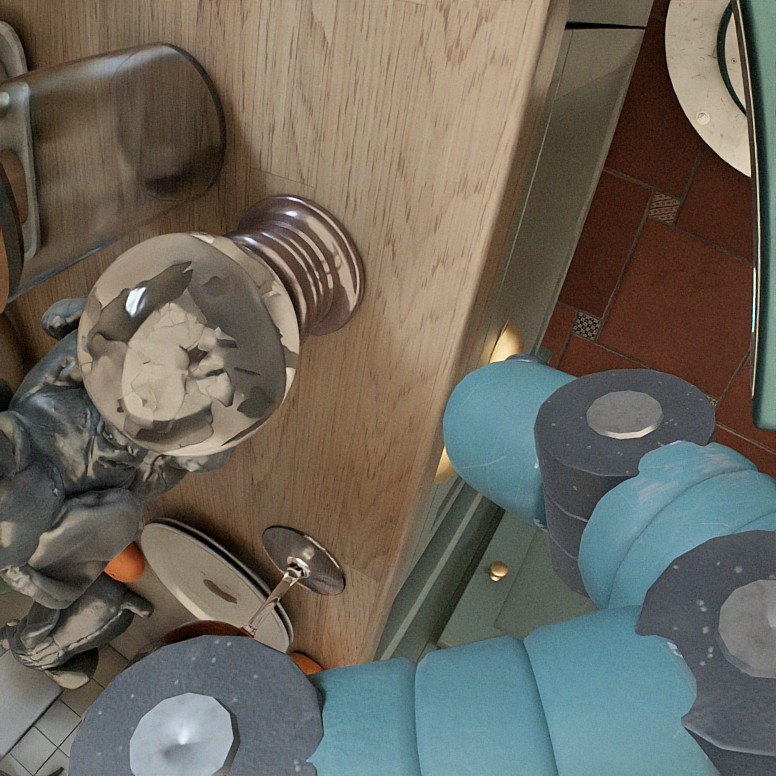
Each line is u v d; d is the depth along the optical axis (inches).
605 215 42.79
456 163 9.59
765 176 10.44
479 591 38.74
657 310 44.87
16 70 13.11
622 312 46.56
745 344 42.33
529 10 7.53
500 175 9.35
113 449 13.99
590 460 2.25
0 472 10.62
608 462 2.21
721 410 46.46
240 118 11.04
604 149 34.41
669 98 35.38
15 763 41.04
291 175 11.29
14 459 11.37
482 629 36.58
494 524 44.33
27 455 11.76
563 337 50.64
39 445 12.97
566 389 2.72
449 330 11.62
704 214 38.75
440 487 26.97
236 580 21.96
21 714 42.25
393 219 10.80
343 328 12.91
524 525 43.49
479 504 45.60
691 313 43.47
